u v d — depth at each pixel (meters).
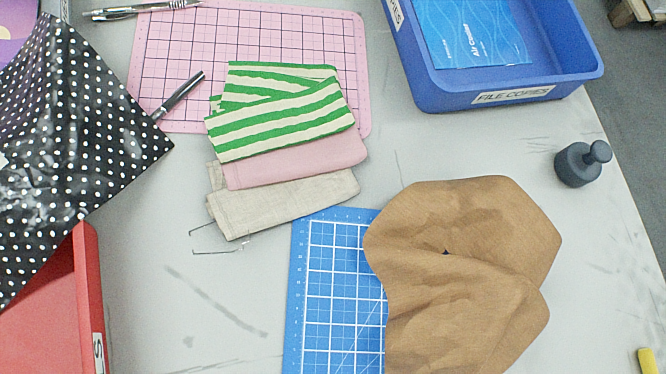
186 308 0.405
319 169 0.448
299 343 0.411
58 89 0.380
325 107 0.471
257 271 0.428
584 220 0.516
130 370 0.379
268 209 0.434
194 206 0.437
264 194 0.443
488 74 0.555
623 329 0.480
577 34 0.540
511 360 0.431
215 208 0.425
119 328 0.388
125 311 0.394
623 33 1.890
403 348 0.392
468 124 0.529
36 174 0.351
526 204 0.432
